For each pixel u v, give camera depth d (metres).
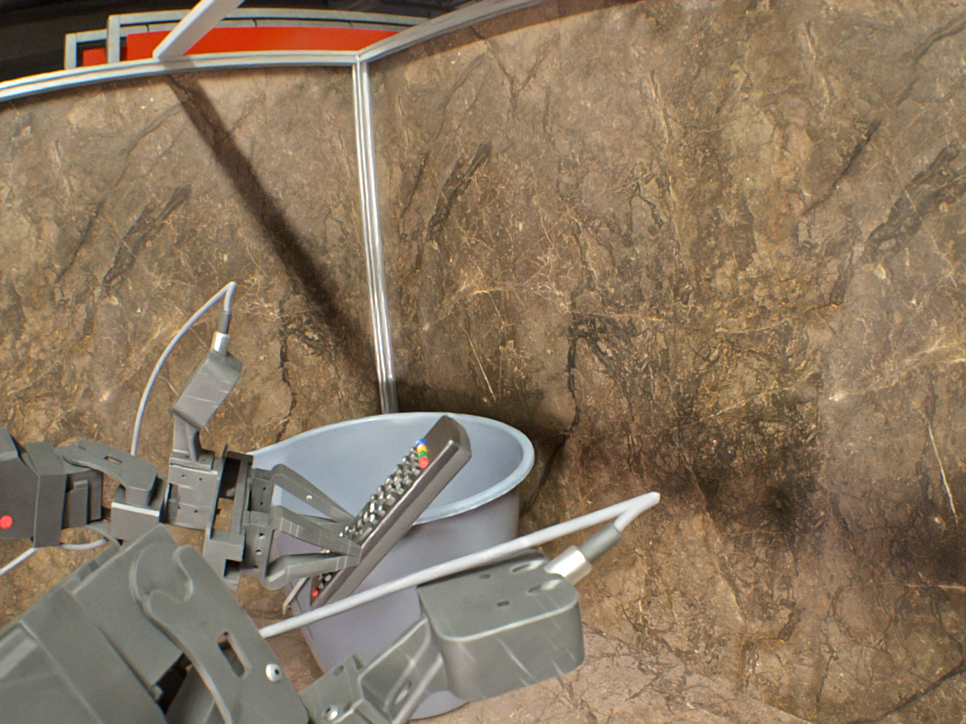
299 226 0.876
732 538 0.681
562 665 0.217
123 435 0.776
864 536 0.568
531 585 0.227
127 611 0.165
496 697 0.763
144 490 0.401
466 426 0.823
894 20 0.383
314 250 0.903
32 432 0.685
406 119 0.832
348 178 0.906
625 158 0.625
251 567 0.430
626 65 0.581
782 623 0.663
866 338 0.513
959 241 0.422
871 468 0.545
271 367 0.905
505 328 0.827
